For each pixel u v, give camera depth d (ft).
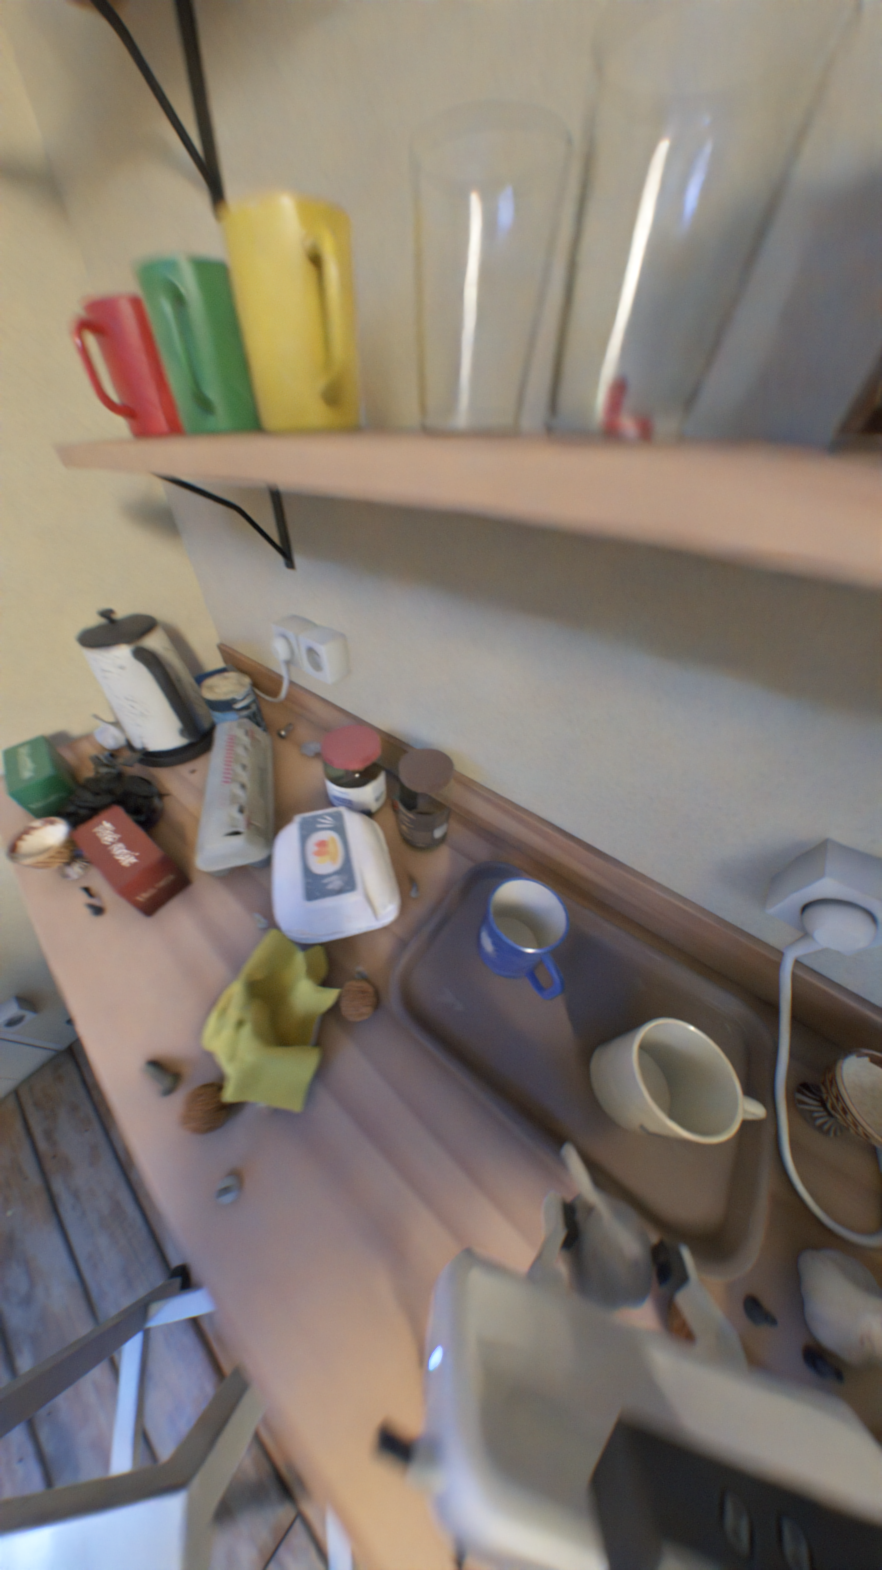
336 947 1.410
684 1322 0.730
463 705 1.486
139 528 2.075
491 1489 0.349
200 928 1.464
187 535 2.183
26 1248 2.564
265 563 1.822
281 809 1.896
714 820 1.070
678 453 0.317
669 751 1.047
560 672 1.133
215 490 1.750
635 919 1.451
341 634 1.728
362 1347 0.772
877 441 0.336
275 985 1.225
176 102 0.862
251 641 2.417
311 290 0.632
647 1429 0.293
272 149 0.806
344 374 0.674
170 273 0.752
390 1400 0.720
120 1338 1.789
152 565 2.214
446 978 1.318
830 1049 1.144
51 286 1.409
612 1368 0.464
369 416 1.059
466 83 0.573
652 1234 0.841
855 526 0.255
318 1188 0.958
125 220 1.182
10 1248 2.558
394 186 0.720
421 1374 0.745
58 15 0.896
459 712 1.523
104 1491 0.746
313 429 0.778
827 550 0.271
